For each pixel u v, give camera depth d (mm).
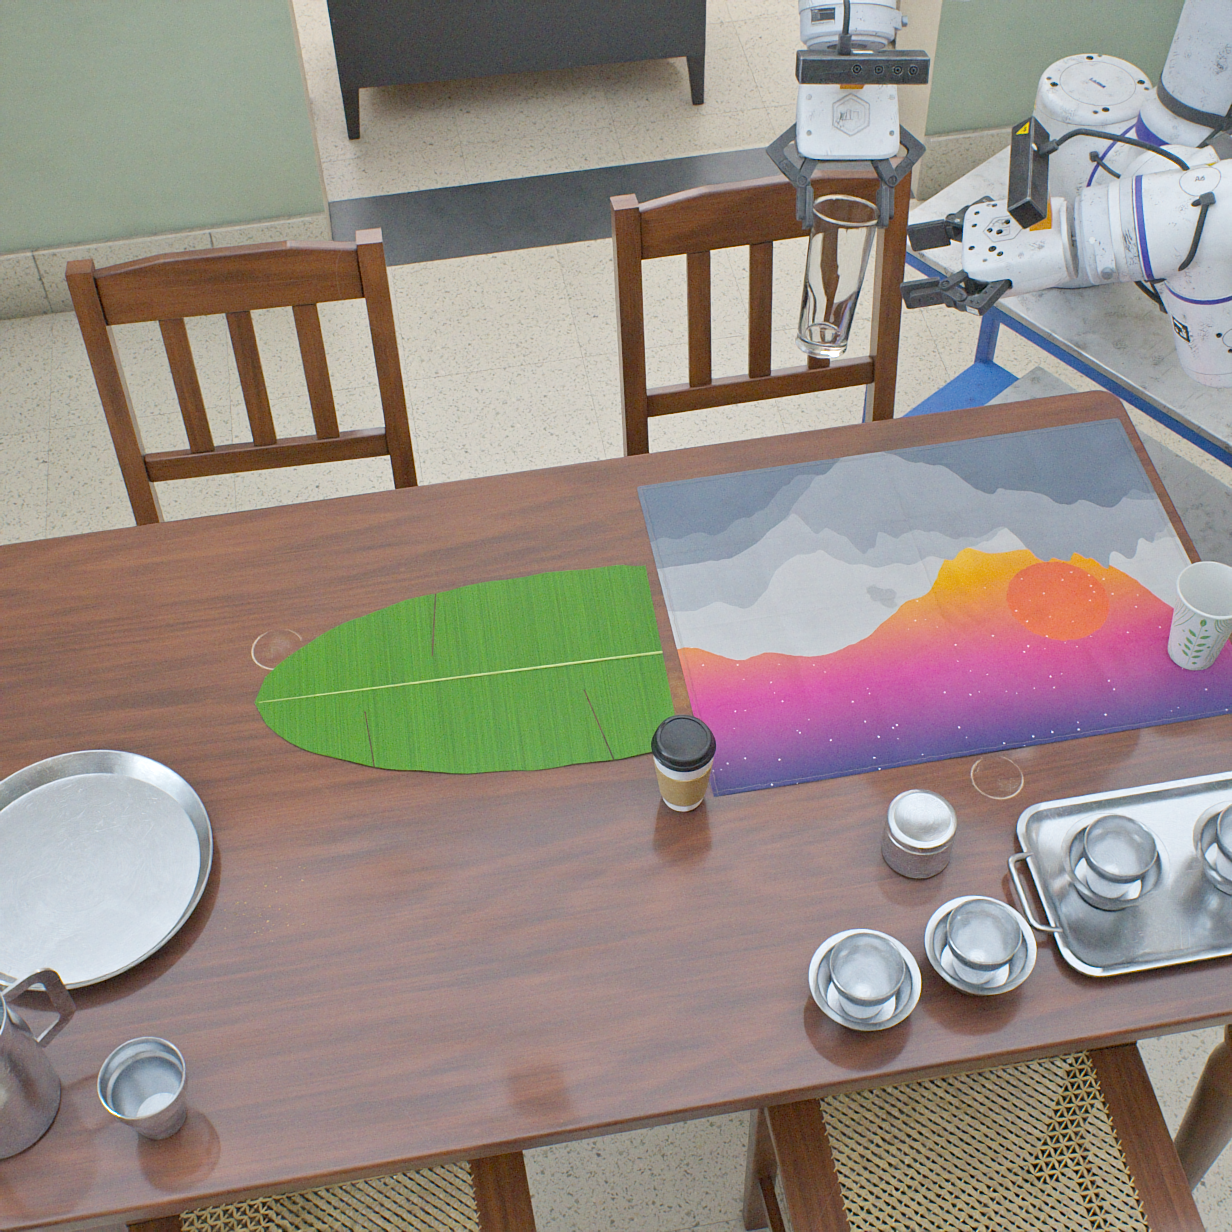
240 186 3439
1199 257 1706
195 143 3350
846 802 1924
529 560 2146
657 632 2073
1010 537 2155
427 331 3524
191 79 3247
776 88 4006
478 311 3558
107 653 2069
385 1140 1696
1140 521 2167
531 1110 1712
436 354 3482
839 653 2049
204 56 3217
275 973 1808
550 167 3842
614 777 1949
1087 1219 1936
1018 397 3025
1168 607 2083
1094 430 2264
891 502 2193
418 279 3621
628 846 1894
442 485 2226
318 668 2049
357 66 3777
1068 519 2171
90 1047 1761
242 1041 1762
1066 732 1975
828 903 1847
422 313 3557
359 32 3717
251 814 1928
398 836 1907
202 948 1827
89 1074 1743
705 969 1803
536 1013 1776
